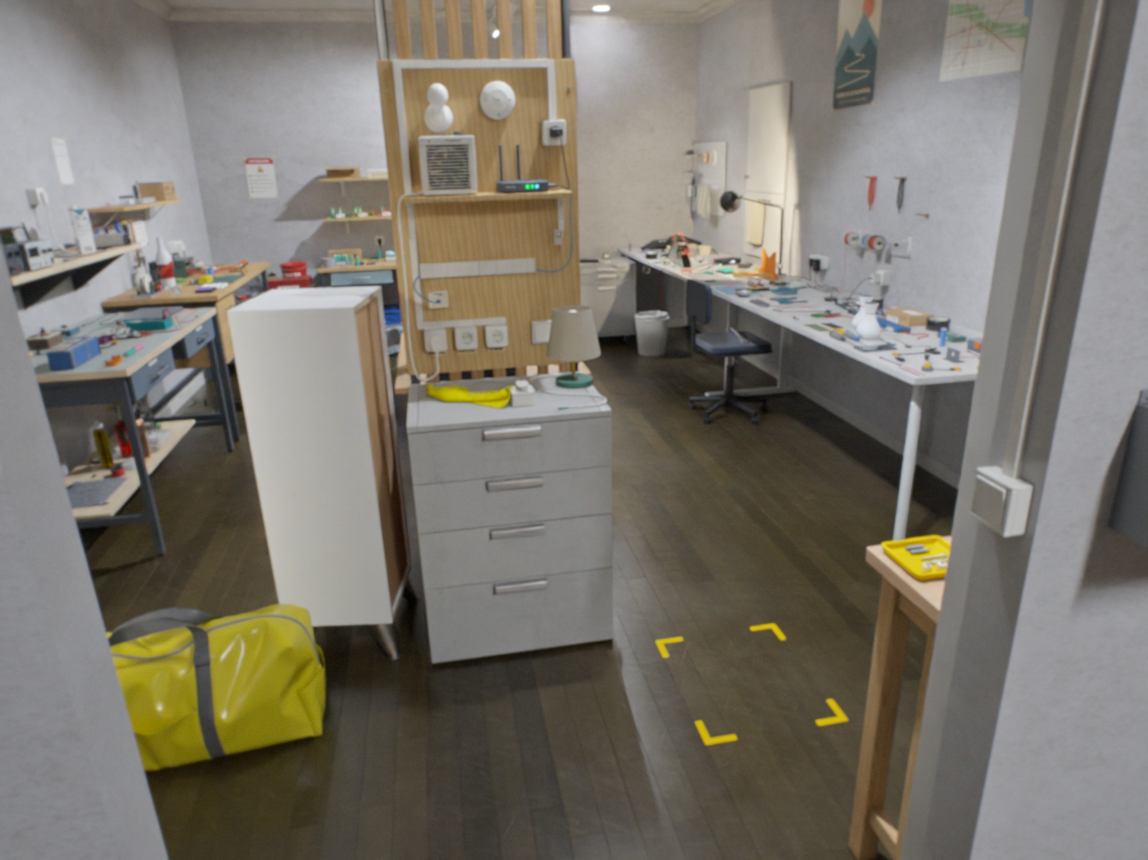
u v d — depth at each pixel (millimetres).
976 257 3273
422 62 2211
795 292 4254
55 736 797
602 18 6056
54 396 2841
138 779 926
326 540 2277
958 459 3501
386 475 2414
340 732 2104
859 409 4307
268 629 2012
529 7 2230
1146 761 1157
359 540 2280
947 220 3436
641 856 1705
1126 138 815
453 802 1863
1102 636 1052
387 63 2205
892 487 3552
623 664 2361
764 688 2236
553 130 2264
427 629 2565
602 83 6233
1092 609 1031
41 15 3628
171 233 5188
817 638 2460
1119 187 832
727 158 5869
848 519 3254
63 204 3681
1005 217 1025
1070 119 848
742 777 1916
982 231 3224
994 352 1067
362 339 2175
